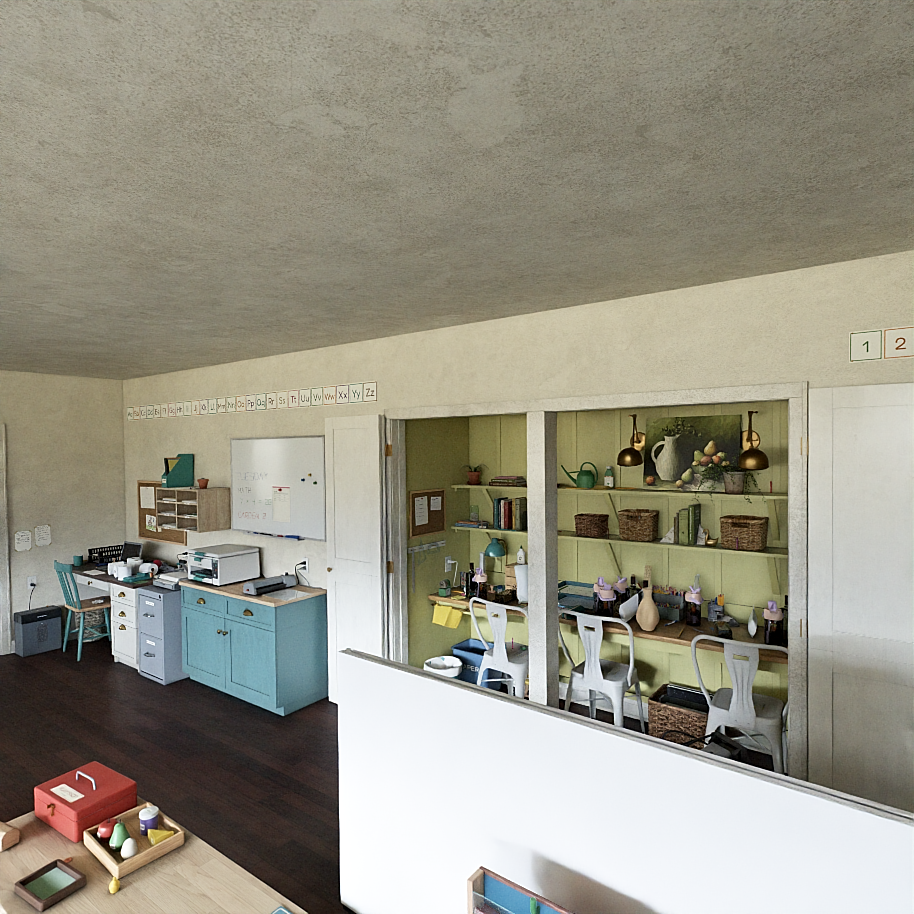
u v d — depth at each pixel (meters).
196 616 4.596
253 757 3.538
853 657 2.402
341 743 1.410
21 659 5.278
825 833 0.803
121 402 6.230
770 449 3.492
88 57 1.150
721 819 0.884
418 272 2.553
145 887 1.434
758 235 2.154
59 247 2.204
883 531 2.340
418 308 3.203
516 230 2.075
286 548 4.698
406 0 1.011
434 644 4.419
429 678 1.238
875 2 1.030
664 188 1.753
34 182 1.675
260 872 2.575
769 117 1.383
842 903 0.793
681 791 0.920
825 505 2.444
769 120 1.396
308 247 2.226
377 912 1.347
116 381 6.189
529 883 1.095
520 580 4.140
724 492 3.546
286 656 4.097
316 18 1.051
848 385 2.476
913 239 2.218
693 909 0.913
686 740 3.420
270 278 2.620
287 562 4.694
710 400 2.783
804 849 0.819
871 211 1.947
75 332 3.752
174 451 5.661
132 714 4.141
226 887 1.430
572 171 1.638
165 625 4.656
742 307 2.706
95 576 5.262
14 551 5.478
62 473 5.790
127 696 4.447
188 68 1.184
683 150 1.530
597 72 1.209
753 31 1.097
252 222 1.979
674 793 0.926
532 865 1.090
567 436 4.260
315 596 4.302
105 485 6.107
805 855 0.818
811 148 1.530
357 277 2.618
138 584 4.900
